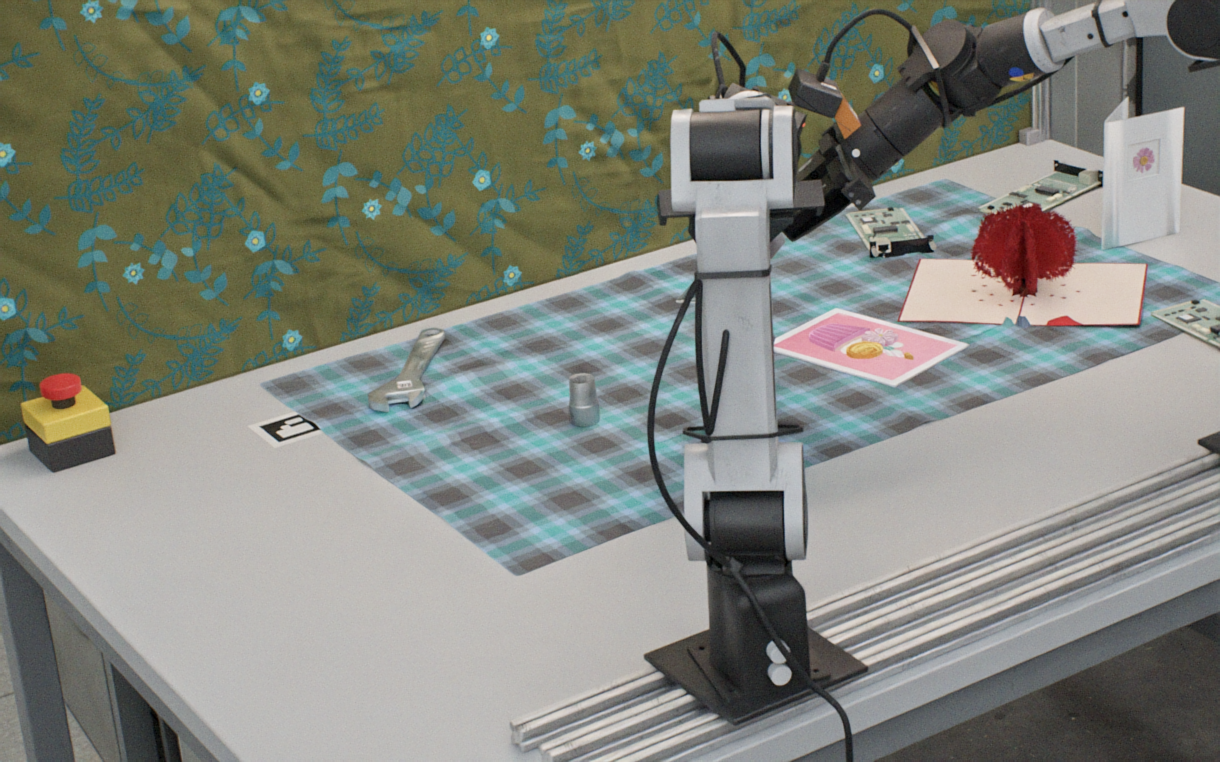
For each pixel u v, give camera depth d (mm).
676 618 2055
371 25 2571
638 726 1875
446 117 2653
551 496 2283
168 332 2552
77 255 2471
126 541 2266
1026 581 2059
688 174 1816
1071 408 2377
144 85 2455
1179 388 2400
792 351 2547
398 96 2614
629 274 2786
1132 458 2267
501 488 2307
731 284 1804
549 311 2708
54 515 2328
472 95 2662
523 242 2756
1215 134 3336
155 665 2049
